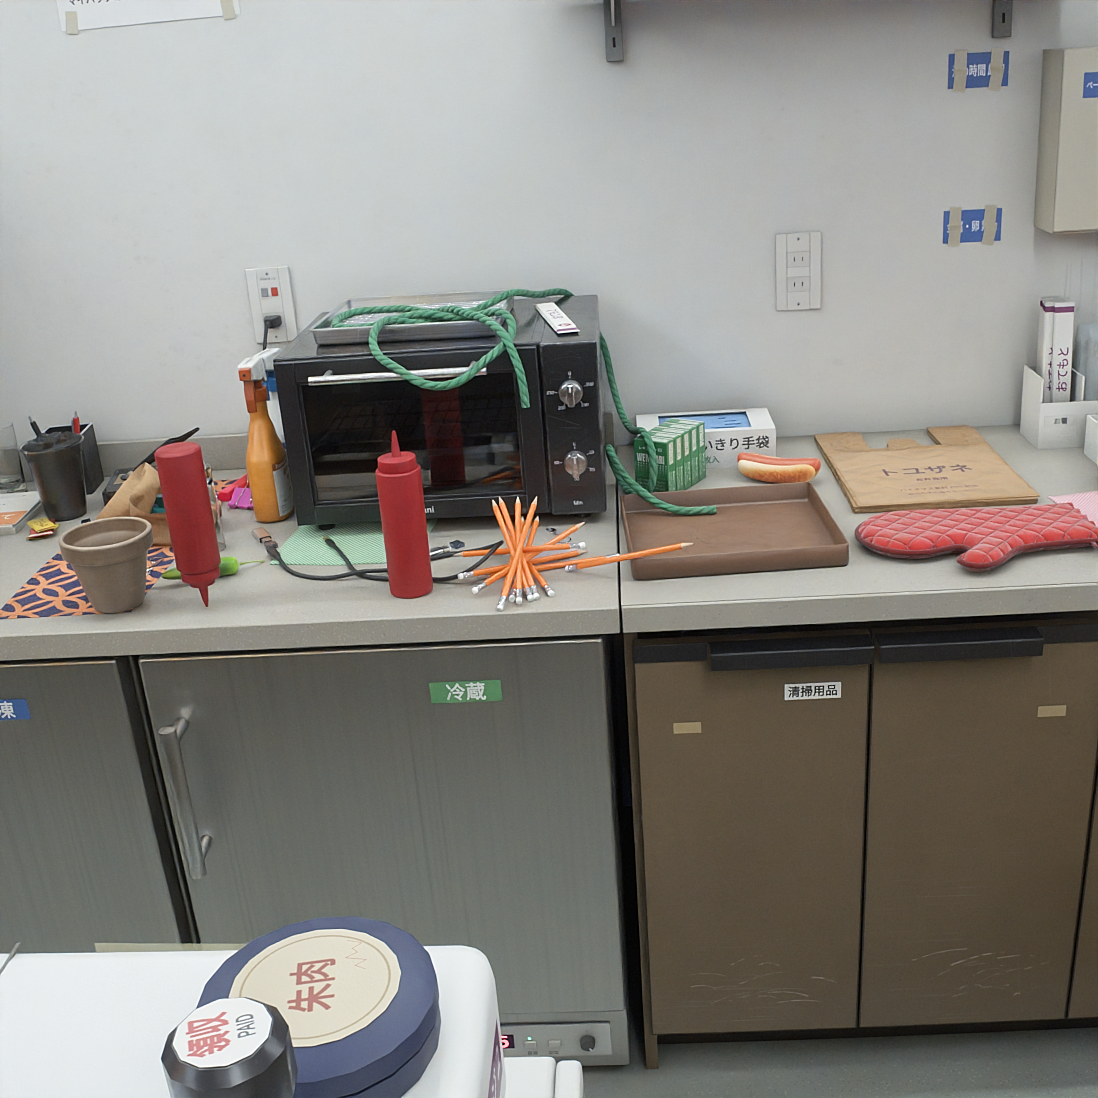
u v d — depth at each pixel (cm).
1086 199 181.7
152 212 197.5
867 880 167.3
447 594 156.8
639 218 194.8
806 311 199.2
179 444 152.2
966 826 163.5
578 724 159.3
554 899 169.8
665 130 189.7
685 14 183.4
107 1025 41.5
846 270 196.5
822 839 165.1
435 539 174.7
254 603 158.5
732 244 195.7
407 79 188.5
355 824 166.5
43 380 208.7
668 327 201.1
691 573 156.0
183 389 208.3
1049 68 180.7
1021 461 187.5
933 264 195.5
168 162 194.5
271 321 199.6
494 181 193.6
